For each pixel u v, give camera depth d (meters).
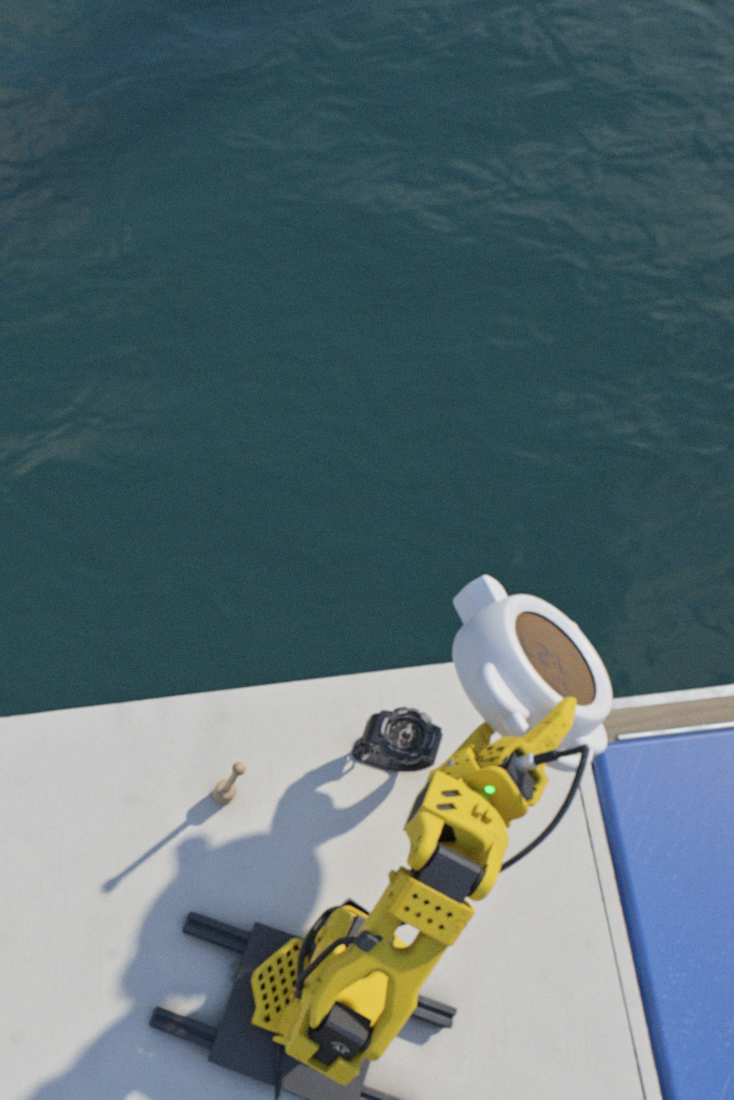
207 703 0.988
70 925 0.960
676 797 1.049
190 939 0.948
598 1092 0.894
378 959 0.675
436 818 0.663
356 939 0.674
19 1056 0.942
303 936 0.938
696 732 1.068
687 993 1.014
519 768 0.676
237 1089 0.920
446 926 0.650
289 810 0.962
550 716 0.694
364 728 0.922
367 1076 0.913
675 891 1.032
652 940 1.025
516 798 0.673
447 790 0.676
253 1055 0.899
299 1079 0.892
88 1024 0.942
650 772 1.056
